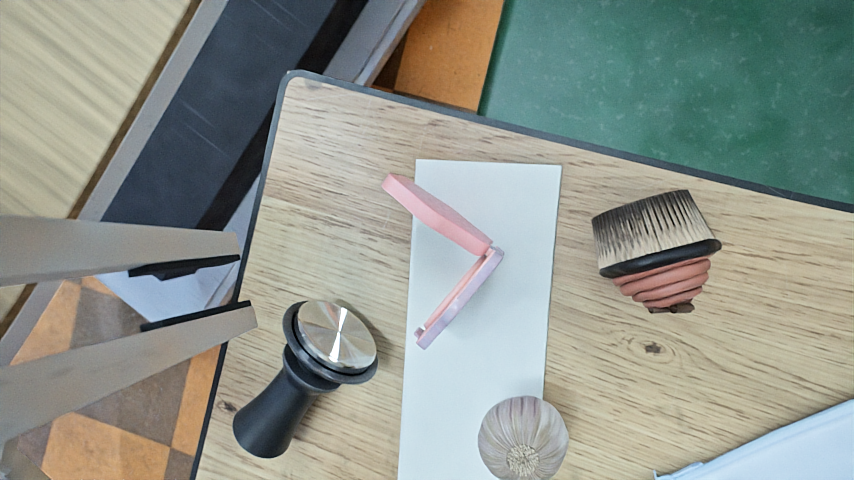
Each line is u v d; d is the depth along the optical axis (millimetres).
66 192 555
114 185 591
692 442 357
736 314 344
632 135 610
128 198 982
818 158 579
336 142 383
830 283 333
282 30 898
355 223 386
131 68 528
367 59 981
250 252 404
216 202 965
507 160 362
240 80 920
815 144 578
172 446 1309
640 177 347
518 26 622
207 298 1085
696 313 348
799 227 333
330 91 380
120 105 534
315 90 382
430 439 390
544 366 369
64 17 536
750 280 341
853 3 563
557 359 368
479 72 1089
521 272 365
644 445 362
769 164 587
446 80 1103
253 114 921
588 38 609
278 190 395
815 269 334
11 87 554
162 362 130
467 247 305
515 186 361
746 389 347
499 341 373
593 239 356
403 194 306
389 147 376
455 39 1092
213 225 1013
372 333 392
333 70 991
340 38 964
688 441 357
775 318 340
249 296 407
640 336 356
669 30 593
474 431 383
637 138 609
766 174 589
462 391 382
